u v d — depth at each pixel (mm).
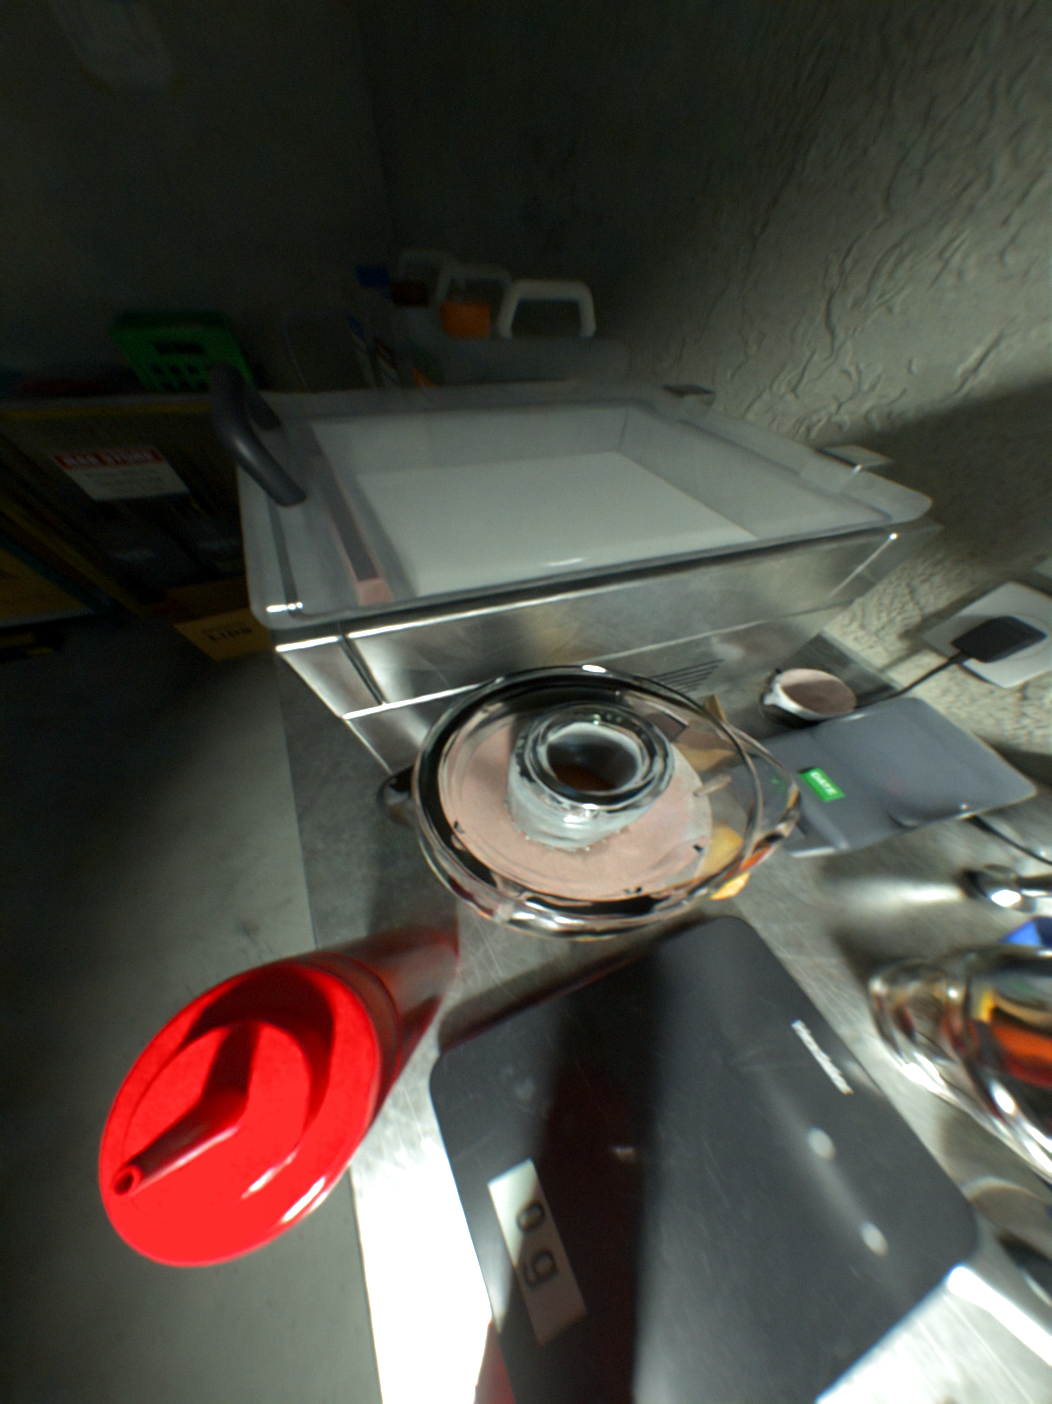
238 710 1390
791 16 312
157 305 1186
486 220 766
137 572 1578
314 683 201
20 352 1181
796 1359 181
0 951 924
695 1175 216
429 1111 243
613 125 472
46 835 1095
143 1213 91
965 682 373
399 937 212
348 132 1038
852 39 290
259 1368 606
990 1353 197
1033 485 293
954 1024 215
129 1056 820
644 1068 242
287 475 198
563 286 475
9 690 1406
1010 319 275
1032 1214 210
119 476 1233
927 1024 229
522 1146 220
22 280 1075
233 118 971
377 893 319
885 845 361
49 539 1323
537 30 515
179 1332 622
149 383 1094
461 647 214
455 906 316
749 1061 246
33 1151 734
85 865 1050
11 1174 716
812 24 304
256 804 1175
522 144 611
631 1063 243
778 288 387
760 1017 260
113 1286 646
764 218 376
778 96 336
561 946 301
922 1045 236
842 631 457
